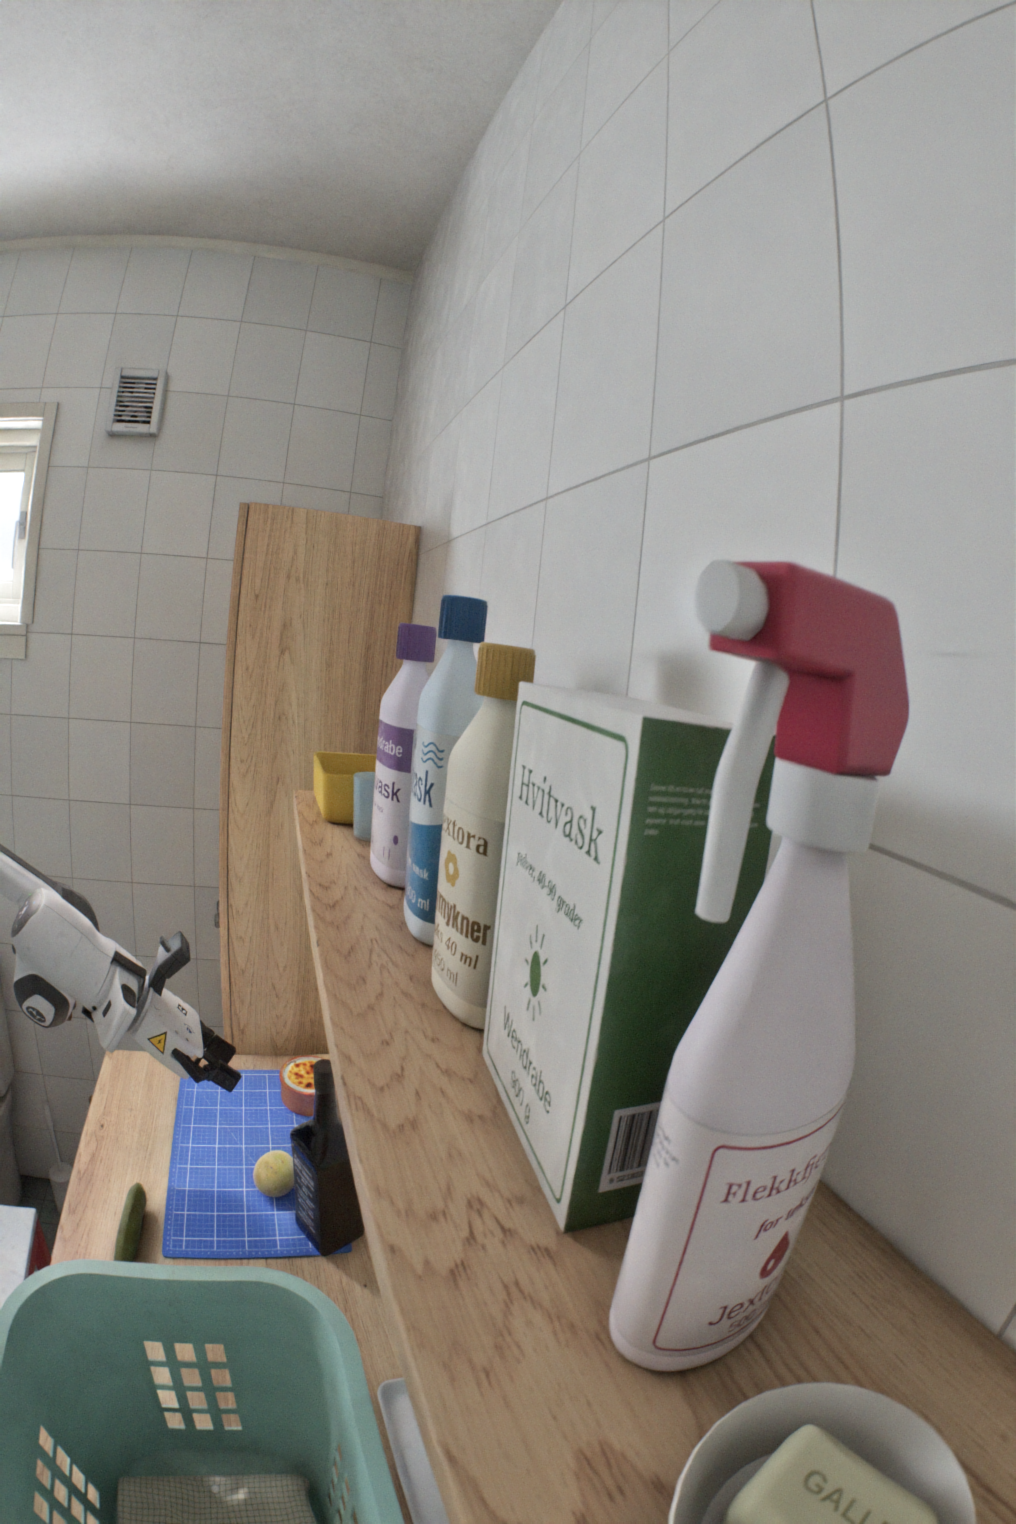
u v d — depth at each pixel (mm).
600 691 529
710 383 391
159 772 1585
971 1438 114
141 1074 1029
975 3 129
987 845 210
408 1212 238
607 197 526
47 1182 1545
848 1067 170
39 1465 314
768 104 301
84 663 1452
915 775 248
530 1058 287
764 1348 178
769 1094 154
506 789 364
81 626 1433
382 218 1327
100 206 1085
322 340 1557
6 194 888
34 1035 1508
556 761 278
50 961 605
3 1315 314
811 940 161
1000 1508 81
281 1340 471
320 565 1137
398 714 580
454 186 1191
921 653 246
